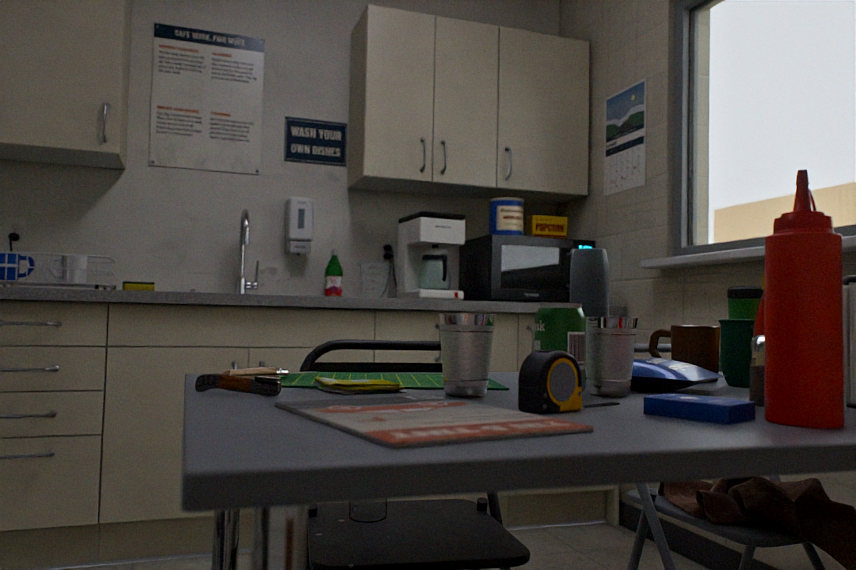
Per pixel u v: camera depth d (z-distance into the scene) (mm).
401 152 2947
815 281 696
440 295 2828
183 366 2392
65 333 2281
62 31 2551
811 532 1309
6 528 2208
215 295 2396
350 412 686
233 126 3041
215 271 2998
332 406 729
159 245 2930
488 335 887
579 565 2432
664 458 547
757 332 936
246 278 3038
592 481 526
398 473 478
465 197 3354
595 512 2956
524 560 1150
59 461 2261
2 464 2211
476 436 565
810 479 1499
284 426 623
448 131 3019
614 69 3096
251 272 3046
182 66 2983
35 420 2244
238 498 444
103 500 2298
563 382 761
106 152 2586
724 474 565
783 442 600
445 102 3020
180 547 2428
